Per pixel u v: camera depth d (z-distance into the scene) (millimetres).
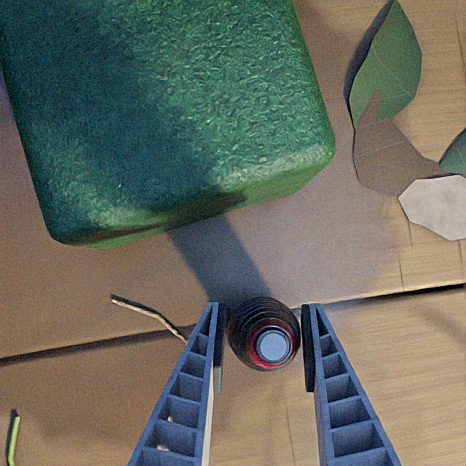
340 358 192
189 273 271
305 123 191
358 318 278
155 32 185
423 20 265
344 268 275
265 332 189
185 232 269
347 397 188
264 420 281
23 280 266
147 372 275
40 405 273
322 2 261
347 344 279
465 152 271
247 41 187
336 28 263
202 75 187
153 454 158
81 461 277
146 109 187
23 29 181
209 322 213
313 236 273
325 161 196
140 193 190
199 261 271
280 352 189
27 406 273
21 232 264
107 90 186
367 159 269
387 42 263
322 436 168
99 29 183
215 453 281
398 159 270
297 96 190
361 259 275
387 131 268
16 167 260
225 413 279
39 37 182
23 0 180
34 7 181
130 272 269
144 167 190
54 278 267
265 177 195
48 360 271
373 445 169
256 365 201
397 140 269
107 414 276
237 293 273
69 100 185
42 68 183
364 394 178
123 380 274
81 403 274
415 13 264
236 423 280
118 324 271
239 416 280
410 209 273
